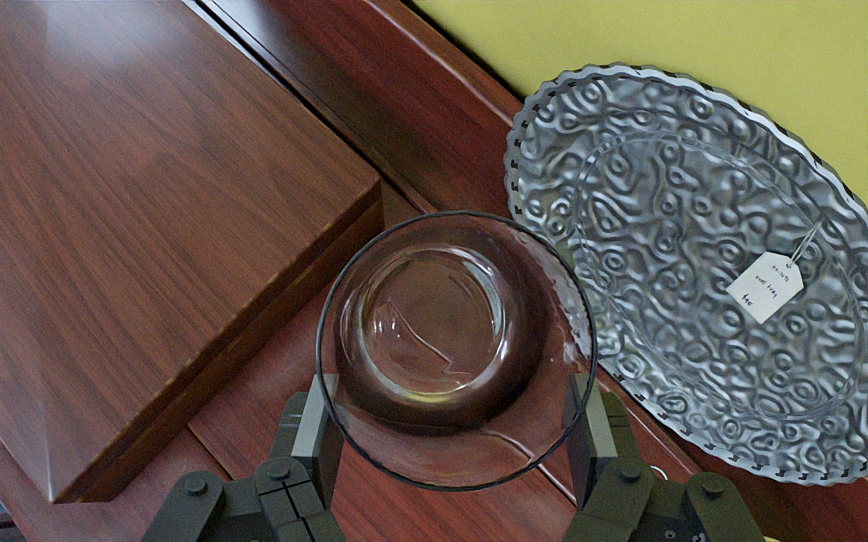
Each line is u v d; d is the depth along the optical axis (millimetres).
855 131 257
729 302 376
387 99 512
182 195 397
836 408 359
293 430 175
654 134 351
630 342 448
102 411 363
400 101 512
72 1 436
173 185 399
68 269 384
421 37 441
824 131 272
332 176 402
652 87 326
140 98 415
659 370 443
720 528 133
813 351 352
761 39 265
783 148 295
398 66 489
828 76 249
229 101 414
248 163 403
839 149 271
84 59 423
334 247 428
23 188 398
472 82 432
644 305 423
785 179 312
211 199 397
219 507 147
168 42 426
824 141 276
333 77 517
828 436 369
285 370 458
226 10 533
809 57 250
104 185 399
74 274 383
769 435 403
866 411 341
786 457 394
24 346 371
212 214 394
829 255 316
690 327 407
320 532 131
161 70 420
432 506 436
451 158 500
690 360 421
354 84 515
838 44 233
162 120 411
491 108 430
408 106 511
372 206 433
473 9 427
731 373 403
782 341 364
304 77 516
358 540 429
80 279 383
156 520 139
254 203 397
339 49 523
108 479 394
